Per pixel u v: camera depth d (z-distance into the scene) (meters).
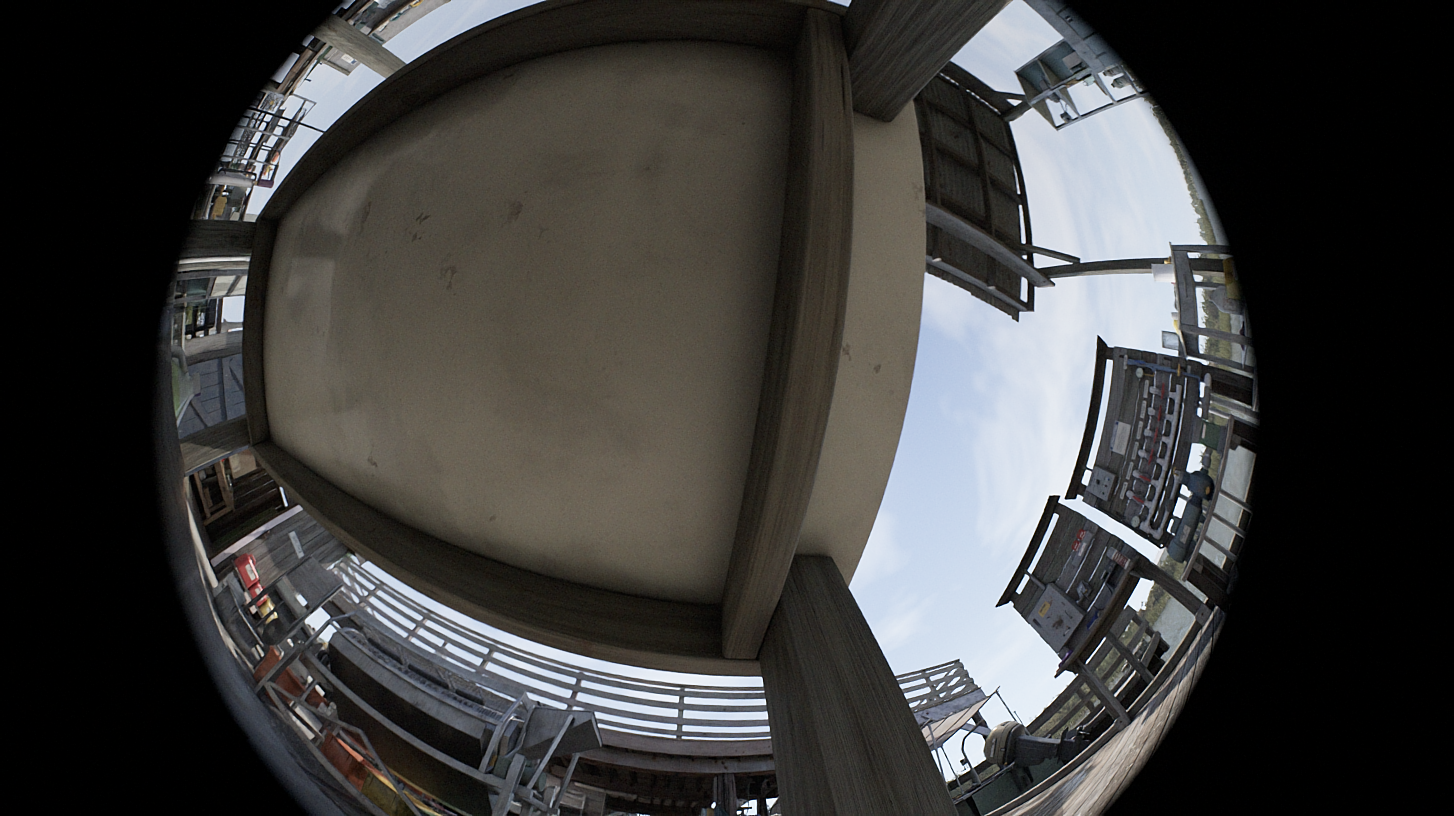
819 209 0.178
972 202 1.720
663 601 0.353
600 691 3.674
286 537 1.386
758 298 0.279
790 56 0.197
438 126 0.204
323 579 1.259
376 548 0.271
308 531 1.836
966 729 2.655
